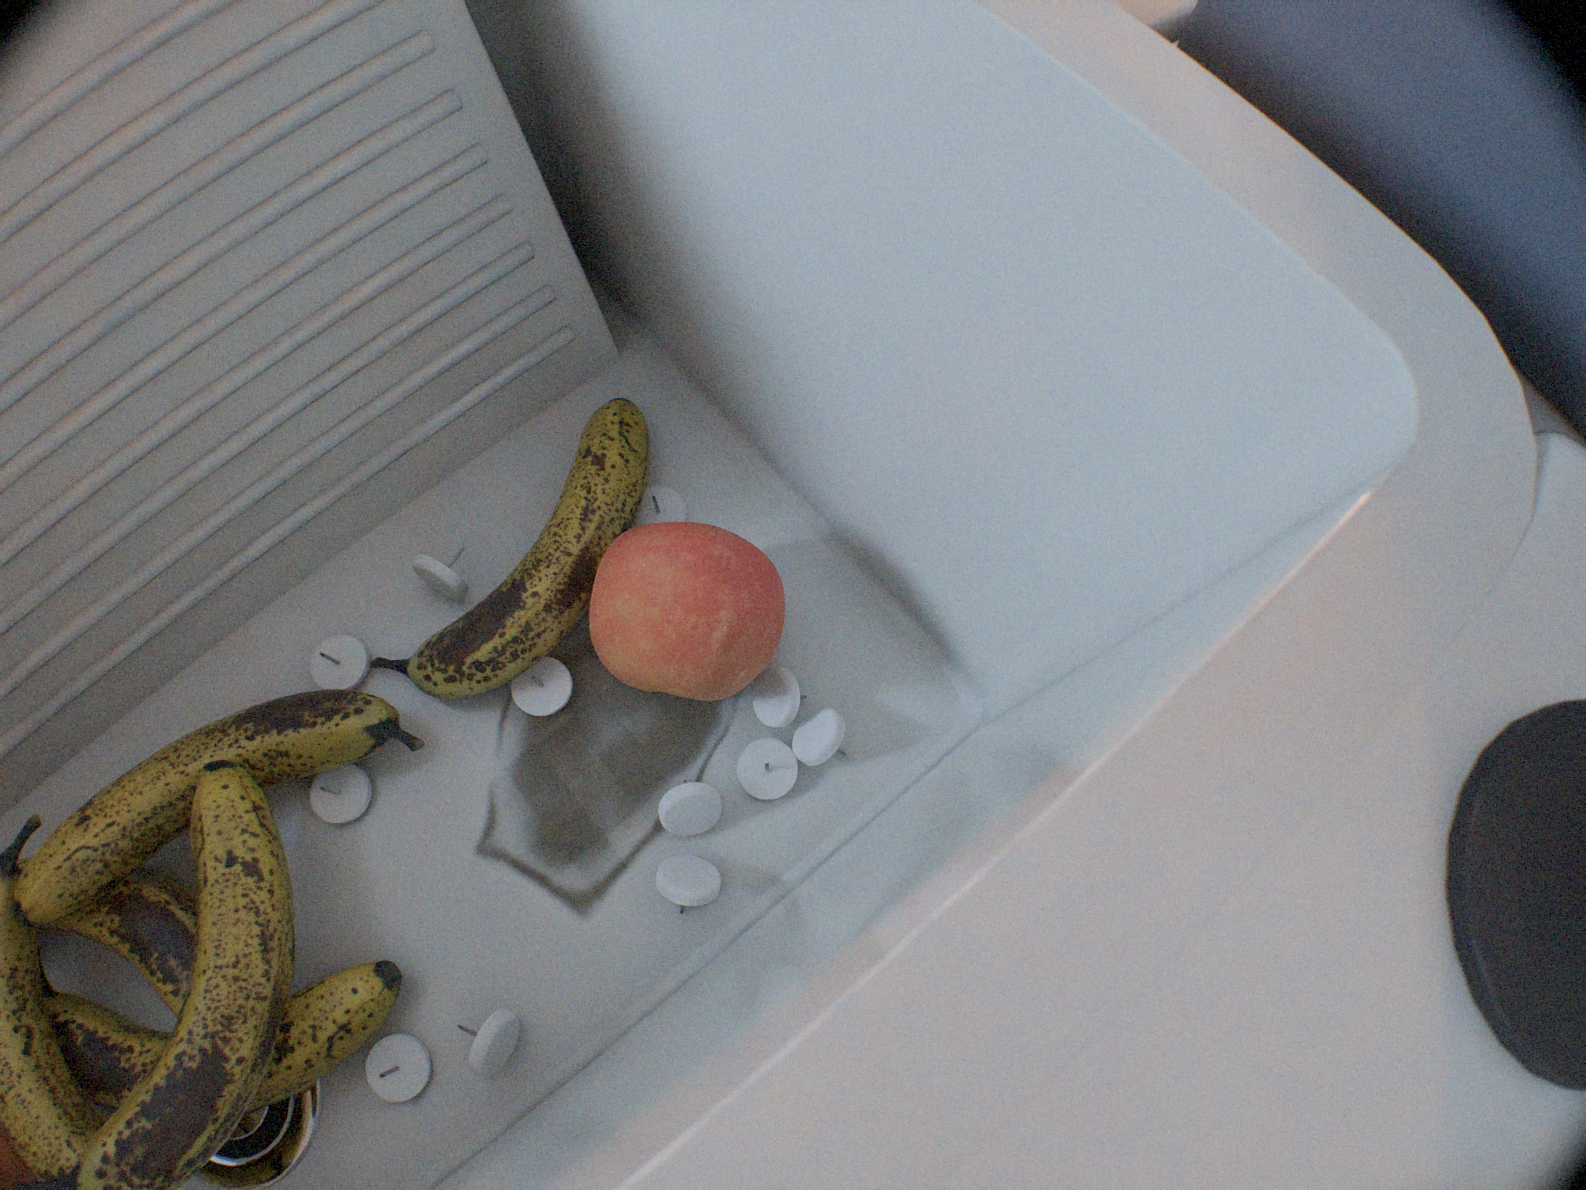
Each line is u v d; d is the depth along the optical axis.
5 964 0.297
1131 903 0.109
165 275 0.290
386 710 0.361
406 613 0.406
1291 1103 0.102
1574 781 0.106
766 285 0.311
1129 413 0.204
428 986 0.357
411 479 0.415
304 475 0.378
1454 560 0.125
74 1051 0.313
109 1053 0.314
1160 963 0.107
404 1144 0.338
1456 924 0.107
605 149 0.344
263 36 0.265
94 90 0.241
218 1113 0.278
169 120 0.260
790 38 0.210
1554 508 0.128
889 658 0.404
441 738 0.389
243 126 0.279
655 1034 0.243
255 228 0.300
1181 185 0.152
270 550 0.389
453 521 0.421
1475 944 0.103
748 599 0.332
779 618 0.350
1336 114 0.189
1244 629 0.121
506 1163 0.215
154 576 0.355
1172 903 0.109
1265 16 0.186
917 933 0.109
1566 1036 0.097
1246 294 0.156
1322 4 0.173
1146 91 0.153
